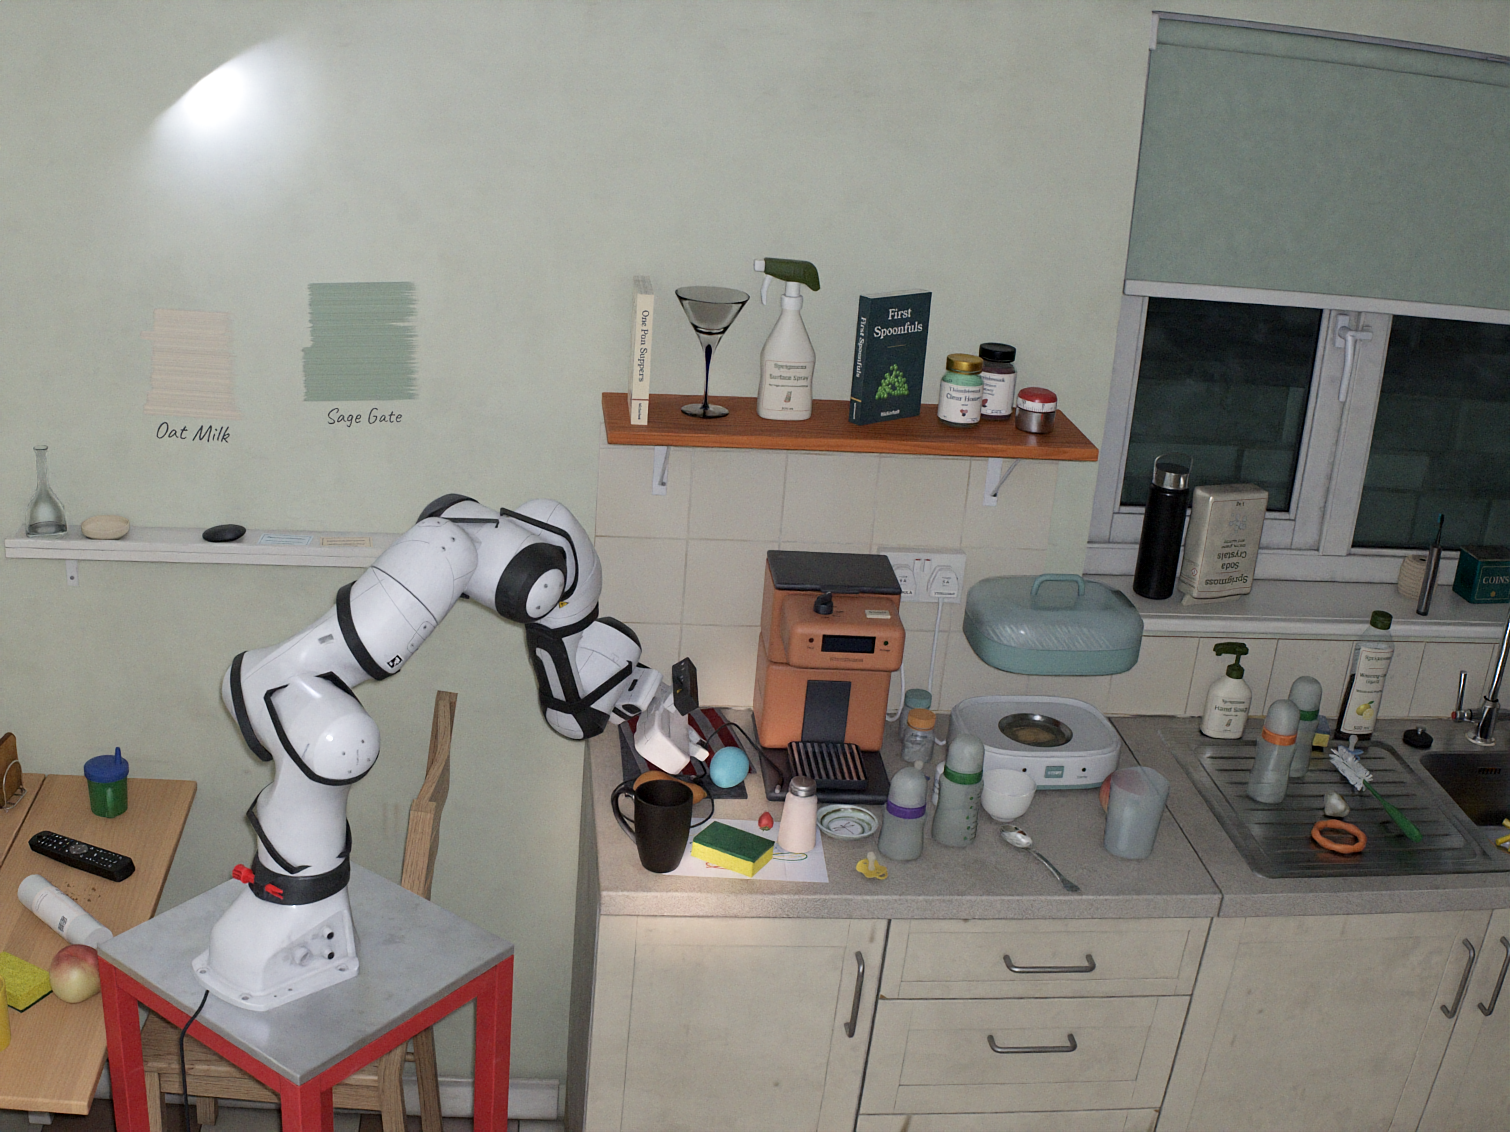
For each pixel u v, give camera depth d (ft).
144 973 7.066
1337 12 8.138
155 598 9.575
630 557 9.377
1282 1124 8.497
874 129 8.494
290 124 8.575
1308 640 9.450
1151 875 8.044
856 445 8.383
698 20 8.321
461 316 8.928
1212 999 8.174
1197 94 8.523
